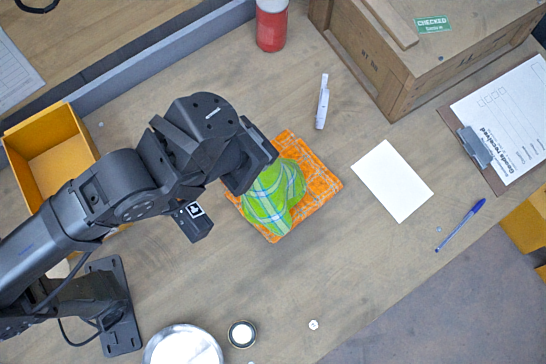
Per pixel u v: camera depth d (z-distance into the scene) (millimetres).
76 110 1068
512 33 1097
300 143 1072
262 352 953
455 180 1058
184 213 643
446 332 1821
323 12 1097
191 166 546
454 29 944
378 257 1009
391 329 1828
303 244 1018
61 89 1434
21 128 961
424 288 1874
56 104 974
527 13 964
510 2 967
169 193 546
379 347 1808
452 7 960
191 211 647
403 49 920
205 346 945
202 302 983
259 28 1087
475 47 958
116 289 861
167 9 1011
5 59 846
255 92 1124
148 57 1070
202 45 1155
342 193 1051
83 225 520
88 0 859
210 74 1139
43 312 667
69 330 965
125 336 952
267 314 976
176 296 987
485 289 1868
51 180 1058
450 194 1049
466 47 931
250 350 954
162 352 942
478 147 1066
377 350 1805
